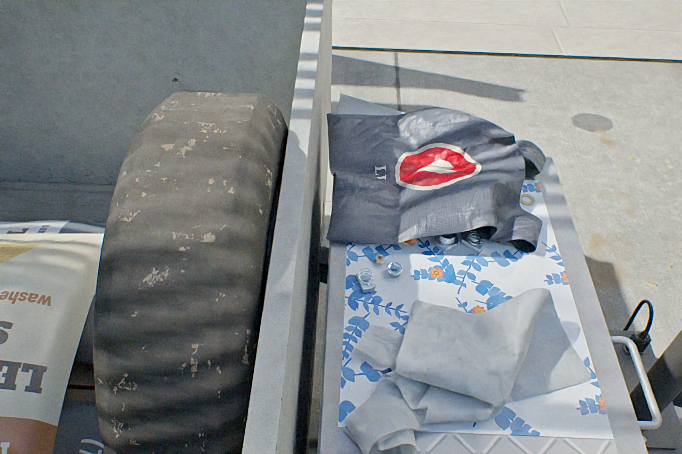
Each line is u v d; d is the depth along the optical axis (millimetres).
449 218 864
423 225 866
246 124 702
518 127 2439
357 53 2791
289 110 1309
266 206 673
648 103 2580
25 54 1225
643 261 1965
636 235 2044
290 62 1221
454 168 987
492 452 679
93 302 1142
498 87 2632
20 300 990
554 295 833
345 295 823
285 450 607
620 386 741
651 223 2085
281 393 552
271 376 563
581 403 723
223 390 602
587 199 2159
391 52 2808
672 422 1138
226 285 606
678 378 976
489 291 834
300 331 774
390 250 881
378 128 1050
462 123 1016
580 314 813
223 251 610
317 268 1260
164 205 620
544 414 712
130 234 613
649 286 1894
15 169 1461
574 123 2468
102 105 1313
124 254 603
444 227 859
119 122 1346
